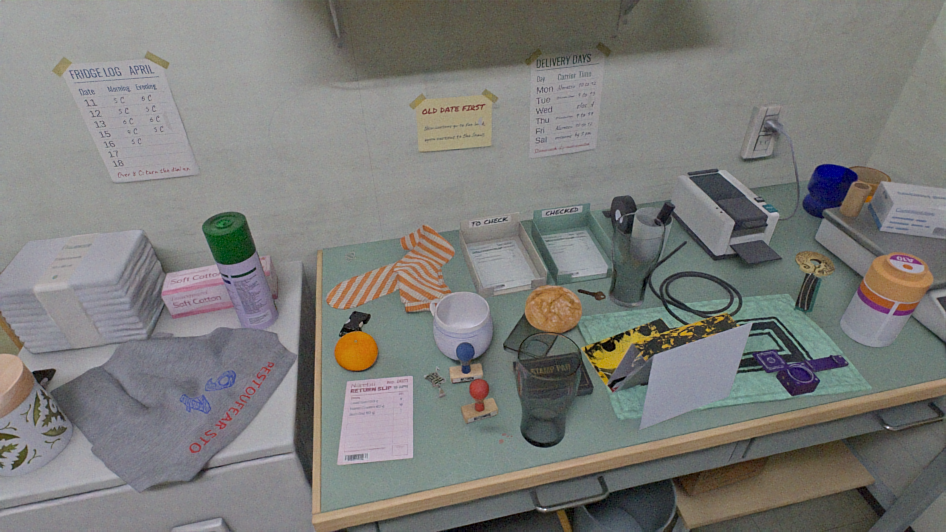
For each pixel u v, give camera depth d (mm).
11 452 719
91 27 829
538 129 1097
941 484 1201
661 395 751
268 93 944
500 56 993
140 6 826
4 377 703
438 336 868
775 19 1066
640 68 1067
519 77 1025
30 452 735
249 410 818
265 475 810
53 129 904
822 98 1207
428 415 810
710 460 890
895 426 901
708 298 1001
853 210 1039
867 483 1374
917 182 1240
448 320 937
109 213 1013
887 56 1176
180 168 986
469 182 1141
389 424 798
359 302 1005
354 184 1086
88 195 984
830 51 1138
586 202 1240
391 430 790
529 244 1087
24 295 851
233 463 787
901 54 1181
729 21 1048
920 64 1193
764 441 891
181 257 1101
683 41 1052
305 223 1116
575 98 1075
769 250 1041
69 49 840
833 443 1457
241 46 890
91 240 938
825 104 1218
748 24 1060
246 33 880
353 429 793
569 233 1165
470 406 801
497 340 928
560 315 896
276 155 1015
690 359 730
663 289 1023
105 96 890
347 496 713
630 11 991
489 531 1229
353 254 1129
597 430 784
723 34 1062
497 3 935
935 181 1199
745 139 1220
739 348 760
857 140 1304
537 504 807
